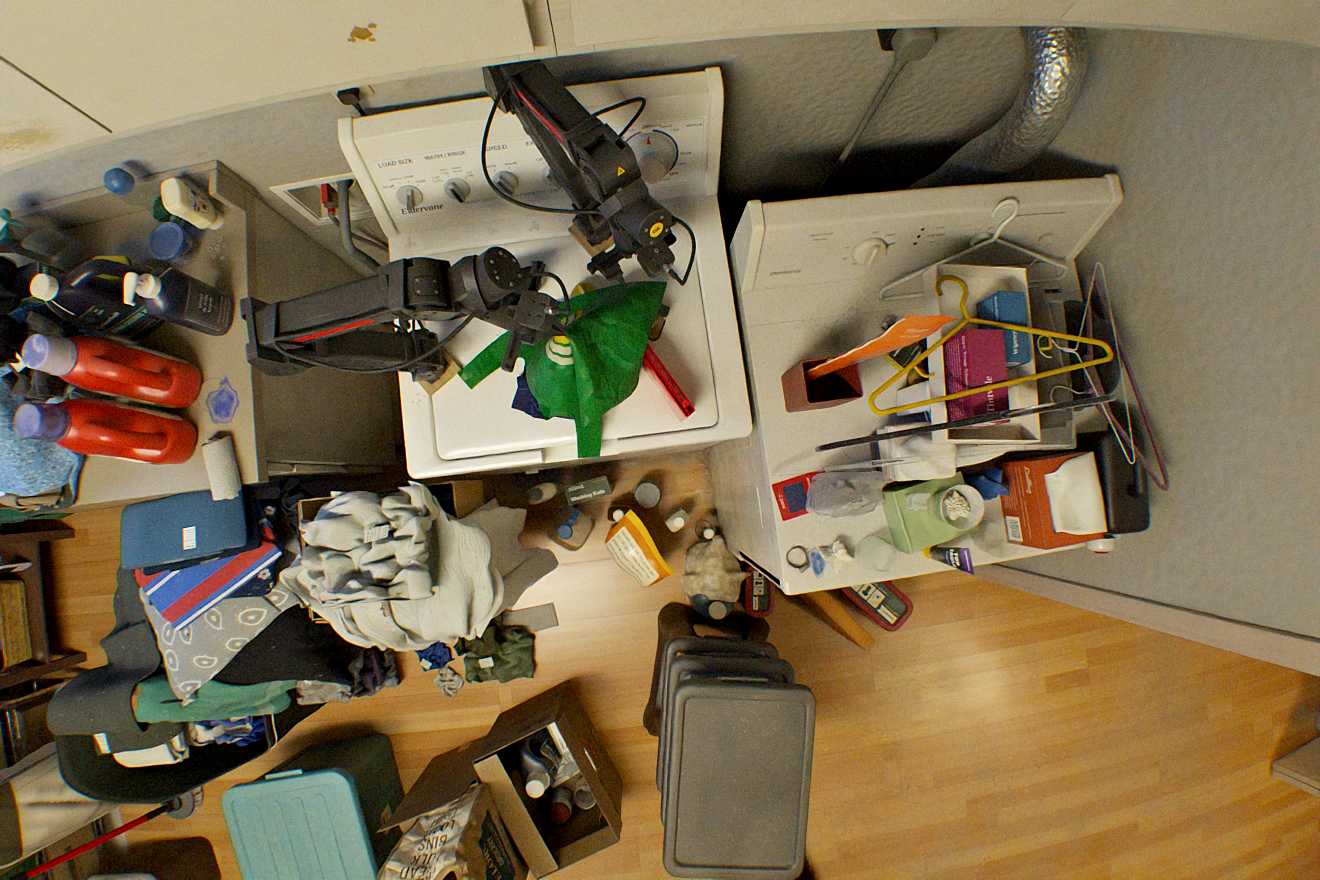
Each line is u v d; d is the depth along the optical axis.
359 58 0.524
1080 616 2.052
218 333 1.184
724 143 1.385
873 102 1.141
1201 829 1.981
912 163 1.582
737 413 1.189
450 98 1.088
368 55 0.522
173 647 1.337
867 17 0.552
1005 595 2.059
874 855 1.983
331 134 1.135
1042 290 1.028
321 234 1.559
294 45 0.491
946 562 1.085
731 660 1.412
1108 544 1.104
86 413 0.981
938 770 2.008
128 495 1.181
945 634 2.047
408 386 1.191
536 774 1.746
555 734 1.909
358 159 1.047
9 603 1.787
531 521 2.076
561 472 2.090
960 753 2.013
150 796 1.401
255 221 1.301
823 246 1.108
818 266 1.162
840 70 1.142
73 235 1.228
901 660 2.040
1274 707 2.020
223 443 1.156
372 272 1.878
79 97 0.485
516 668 2.004
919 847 1.985
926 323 0.816
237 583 1.305
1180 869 1.968
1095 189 1.057
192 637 1.332
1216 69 0.837
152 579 1.315
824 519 1.167
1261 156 0.796
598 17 0.519
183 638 1.335
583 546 2.070
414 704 2.023
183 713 1.370
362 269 1.841
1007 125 1.027
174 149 1.077
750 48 1.053
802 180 1.625
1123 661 2.038
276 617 1.386
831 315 1.200
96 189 1.133
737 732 1.234
